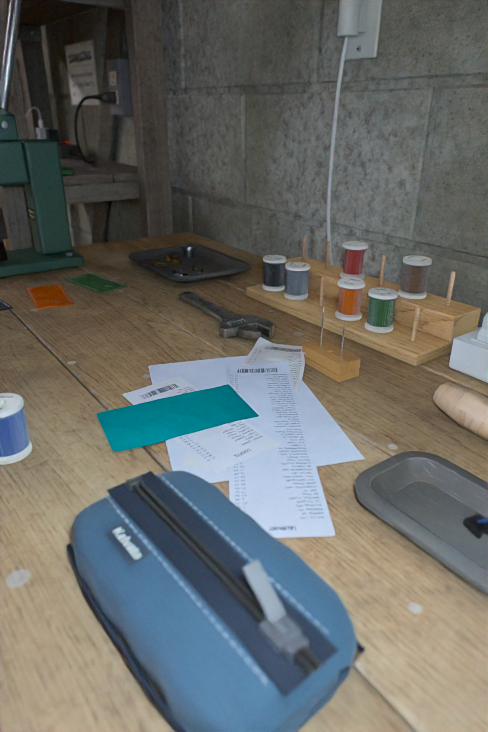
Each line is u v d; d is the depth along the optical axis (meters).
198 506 0.306
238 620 0.237
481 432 0.435
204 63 1.041
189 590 0.252
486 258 0.677
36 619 0.286
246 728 0.206
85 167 1.295
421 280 0.630
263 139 0.955
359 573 0.315
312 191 0.888
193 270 0.890
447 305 0.615
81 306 0.739
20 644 0.273
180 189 1.242
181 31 1.081
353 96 0.773
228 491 0.381
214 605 0.244
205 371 0.555
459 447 0.434
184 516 0.297
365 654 0.269
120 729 0.236
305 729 0.237
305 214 0.915
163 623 0.239
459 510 0.360
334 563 0.322
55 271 0.897
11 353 0.595
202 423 0.460
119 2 1.061
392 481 0.381
